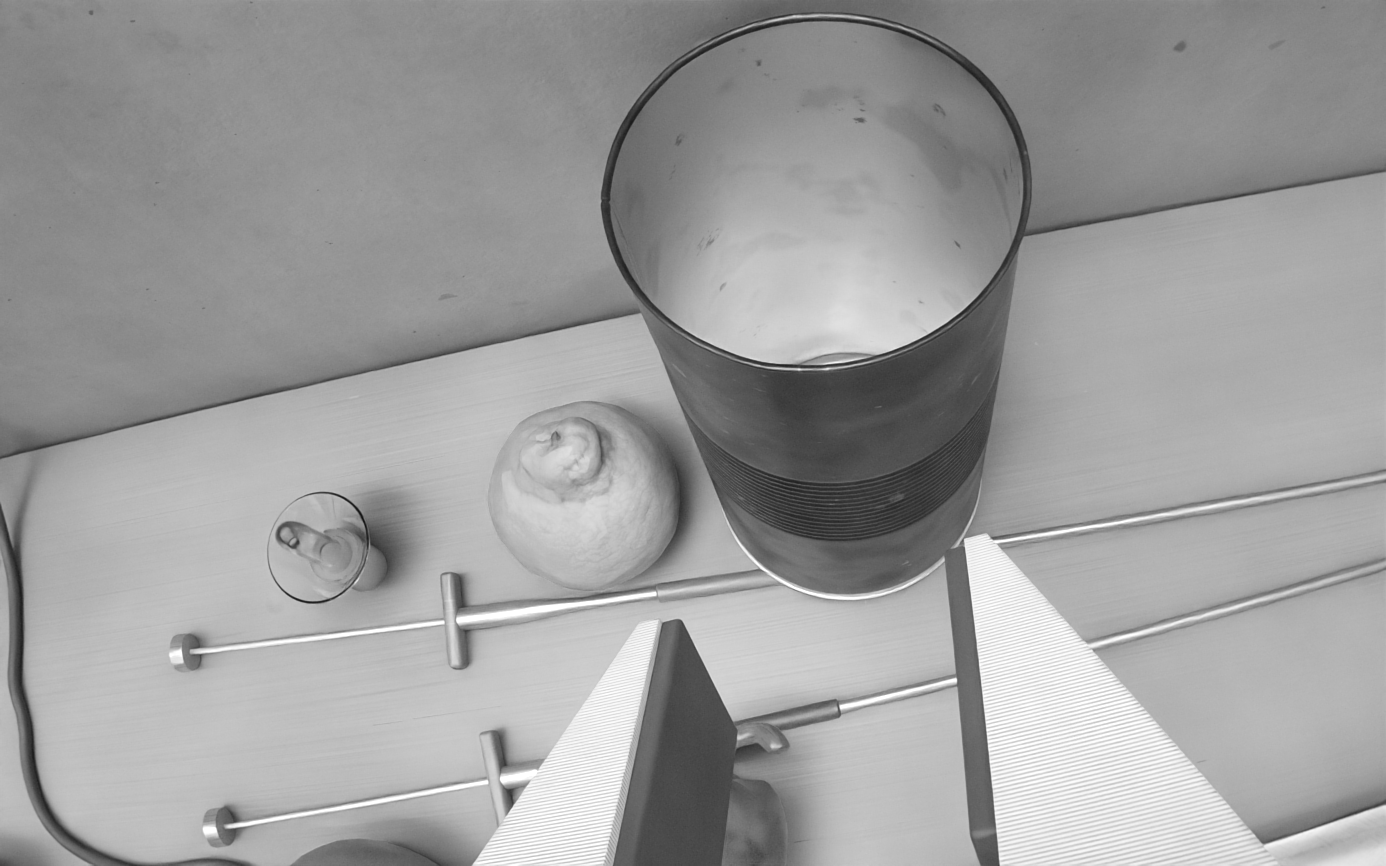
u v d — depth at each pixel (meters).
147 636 0.508
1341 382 0.441
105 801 0.491
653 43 0.332
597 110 0.361
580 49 0.330
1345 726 0.408
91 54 0.293
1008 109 0.280
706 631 0.464
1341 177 0.467
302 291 0.445
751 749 0.449
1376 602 0.417
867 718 0.444
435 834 0.462
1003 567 0.096
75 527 0.530
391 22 0.306
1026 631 0.088
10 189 0.344
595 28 0.322
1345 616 0.418
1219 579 0.432
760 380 0.277
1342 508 0.429
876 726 0.442
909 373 0.275
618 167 0.298
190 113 0.327
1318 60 0.376
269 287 0.437
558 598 0.478
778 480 0.341
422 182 0.385
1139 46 0.360
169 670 0.502
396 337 0.498
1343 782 0.402
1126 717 0.077
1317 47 0.368
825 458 0.316
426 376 0.515
